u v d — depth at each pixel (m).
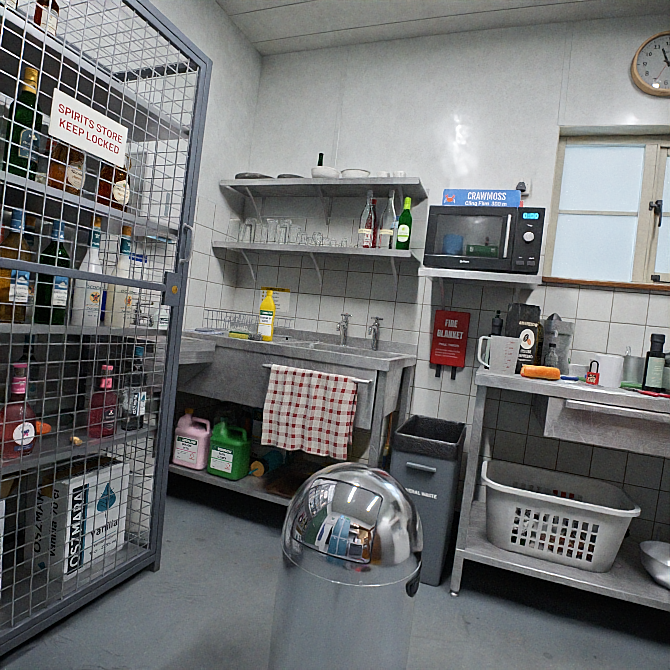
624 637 1.521
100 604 1.406
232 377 2.058
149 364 1.713
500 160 2.243
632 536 1.947
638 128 2.048
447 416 2.315
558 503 1.605
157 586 1.541
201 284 2.477
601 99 2.076
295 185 2.422
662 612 1.694
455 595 1.680
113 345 1.781
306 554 0.936
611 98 2.060
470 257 1.892
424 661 1.326
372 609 0.909
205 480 2.125
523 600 1.705
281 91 2.708
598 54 2.081
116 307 1.405
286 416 1.877
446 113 2.344
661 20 1.983
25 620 1.148
